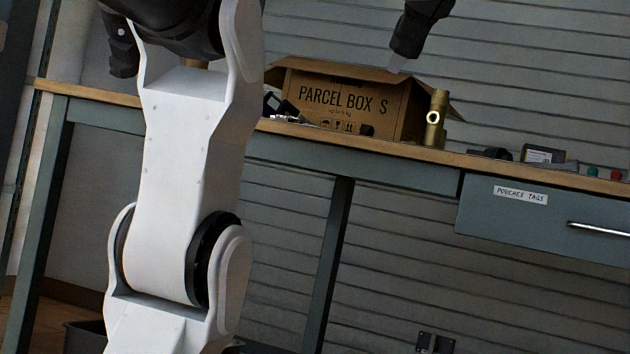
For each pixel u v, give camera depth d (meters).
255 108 1.440
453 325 3.706
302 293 3.973
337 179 2.508
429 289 3.756
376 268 3.850
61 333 3.800
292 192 4.033
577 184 1.597
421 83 2.225
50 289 4.512
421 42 1.724
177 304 1.499
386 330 3.803
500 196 1.668
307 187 3.996
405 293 3.793
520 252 3.631
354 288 3.882
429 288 3.757
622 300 3.474
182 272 1.393
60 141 2.059
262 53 1.410
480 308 3.671
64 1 4.372
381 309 3.826
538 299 3.593
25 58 0.677
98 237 4.442
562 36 3.639
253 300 4.055
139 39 1.409
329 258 2.497
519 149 3.668
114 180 4.435
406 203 3.823
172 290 1.417
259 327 4.028
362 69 2.218
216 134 1.397
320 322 2.492
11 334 2.061
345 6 4.002
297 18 4.094
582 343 3.527
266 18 4.140
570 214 1.619
